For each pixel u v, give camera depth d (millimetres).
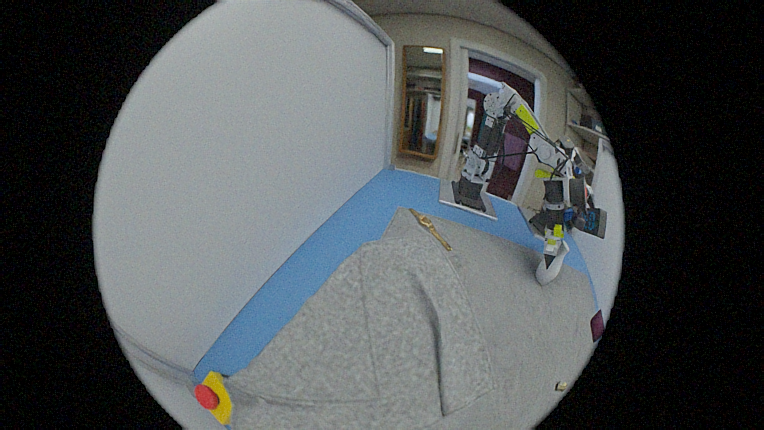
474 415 79
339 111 347
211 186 155
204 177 141
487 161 419
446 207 512
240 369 151
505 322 198
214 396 63
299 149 286
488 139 349
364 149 541
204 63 55
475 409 88
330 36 189
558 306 160
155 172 71
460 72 794
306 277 312
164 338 73
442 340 184
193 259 147
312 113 275
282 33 112
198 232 151
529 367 99
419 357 186
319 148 337
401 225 436
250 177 211
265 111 186
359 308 255
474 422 66
